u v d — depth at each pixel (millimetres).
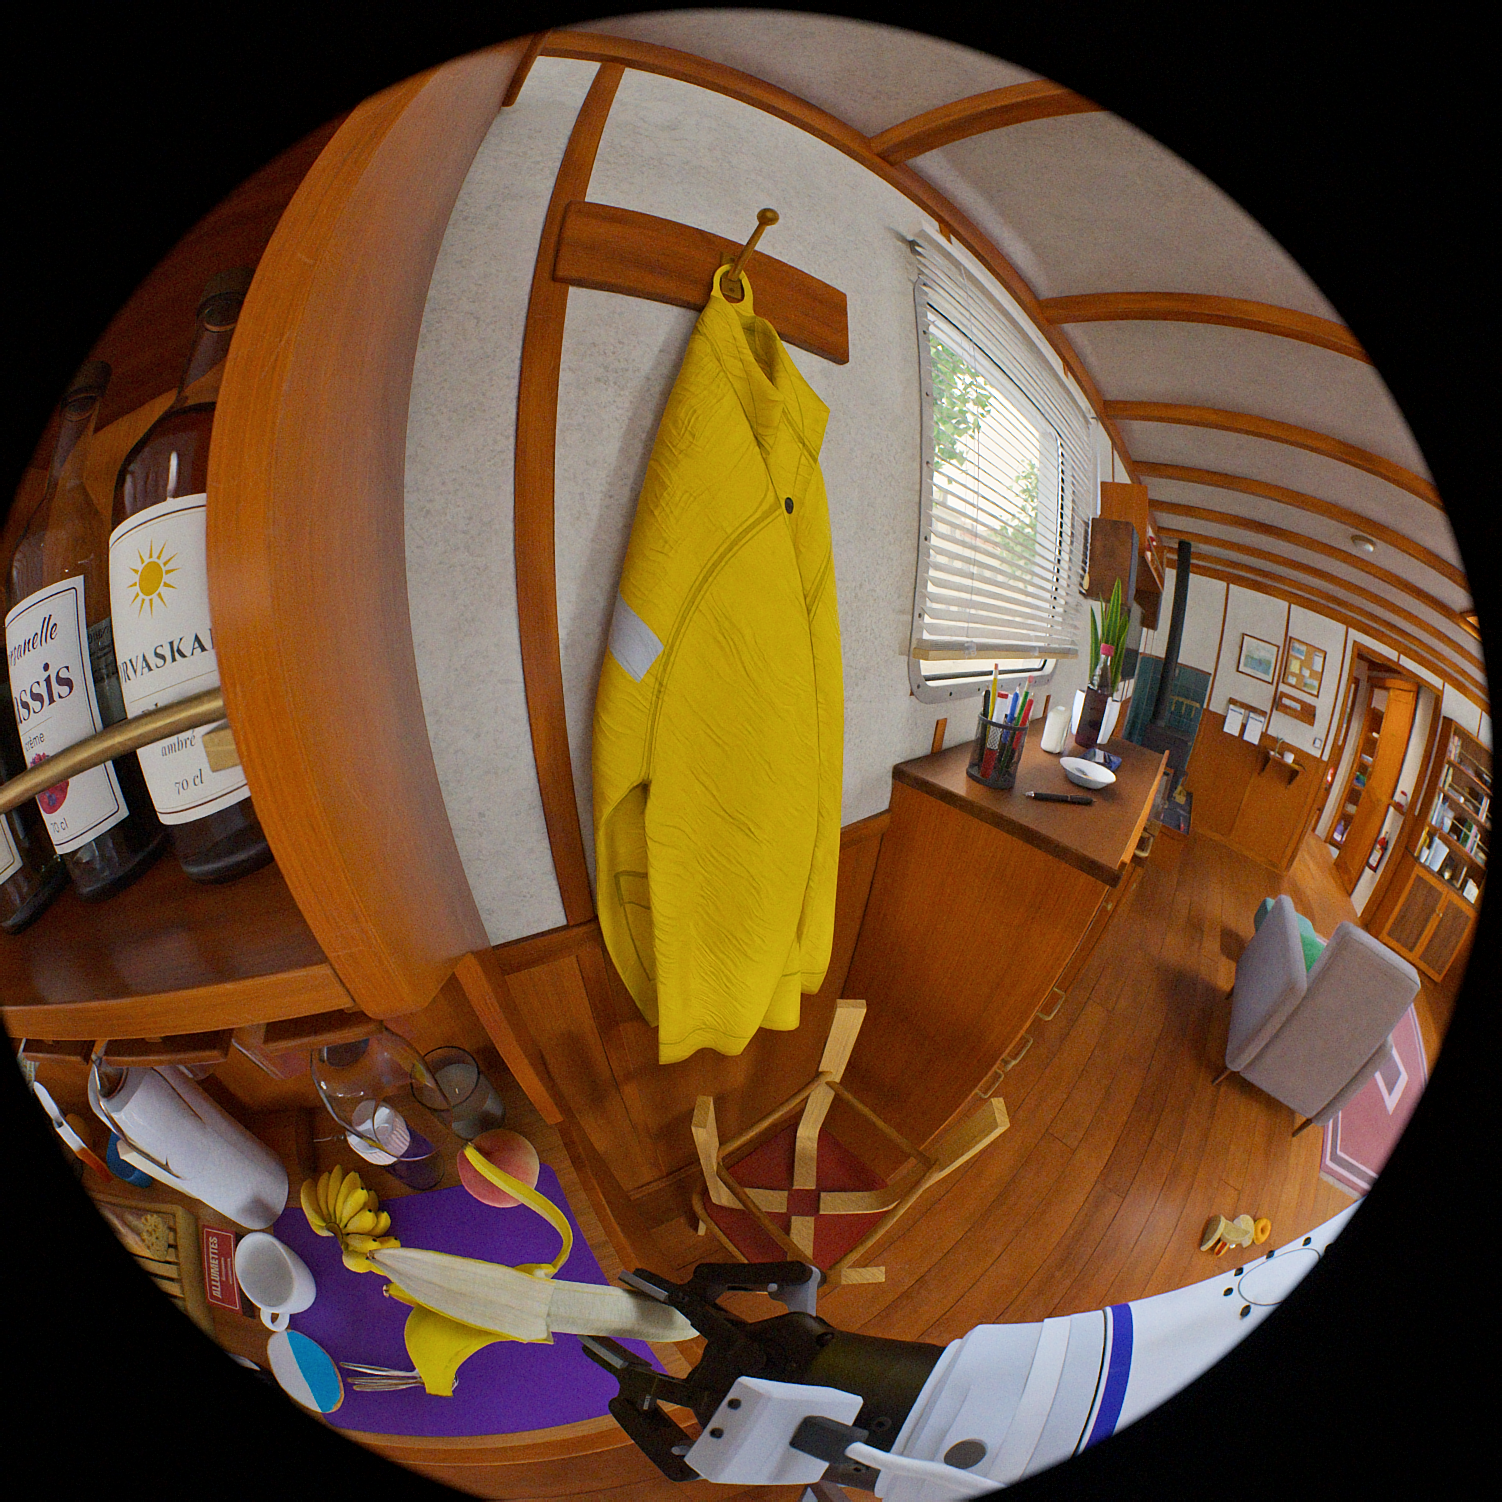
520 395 234
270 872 113
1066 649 866
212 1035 67
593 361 250
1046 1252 502
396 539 199
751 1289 116
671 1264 645
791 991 506
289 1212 146
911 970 697
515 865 382
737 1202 534
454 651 292
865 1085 855
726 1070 750
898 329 370
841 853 663
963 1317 408
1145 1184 545
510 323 201
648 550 292
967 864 573
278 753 67
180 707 51
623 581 306
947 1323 405
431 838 220
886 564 502
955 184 212
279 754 67
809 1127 649
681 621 311
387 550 174
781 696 357
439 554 258
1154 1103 792
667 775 345
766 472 300
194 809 84
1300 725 1474
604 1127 620
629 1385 60
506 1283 91
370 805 116
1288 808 1636
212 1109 140
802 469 319
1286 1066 429
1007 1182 753
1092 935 1094
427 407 204
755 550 315
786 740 371
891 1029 759
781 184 202
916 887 664
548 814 379
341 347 56
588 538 316
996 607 620
